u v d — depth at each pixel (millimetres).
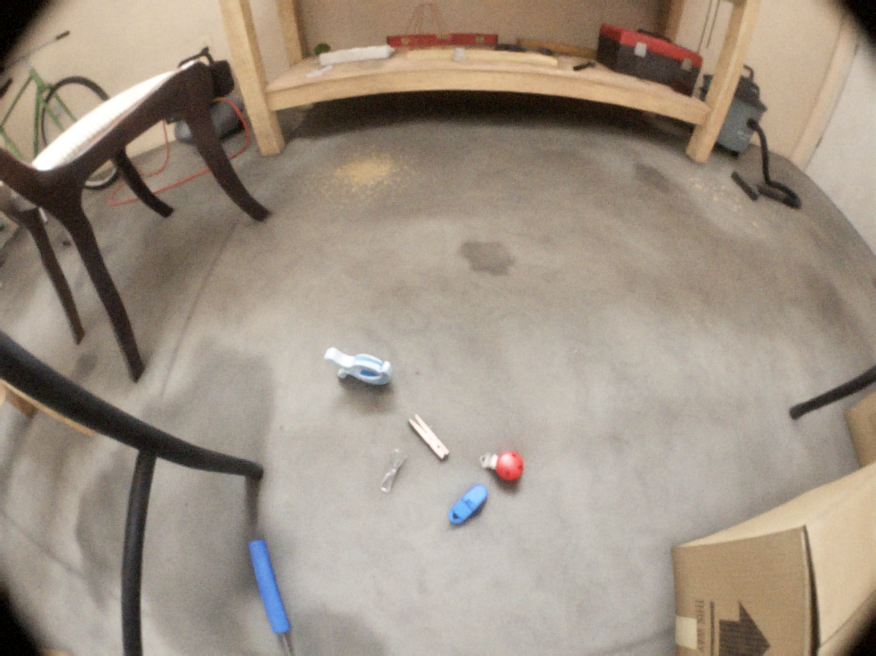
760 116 886
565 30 1075
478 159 925
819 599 107
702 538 350
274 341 575
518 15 1036
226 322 601
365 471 451
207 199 880
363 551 387
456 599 351
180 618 291
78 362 540
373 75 850
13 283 778
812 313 608
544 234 728
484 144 987
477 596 353
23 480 341
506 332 581
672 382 518
